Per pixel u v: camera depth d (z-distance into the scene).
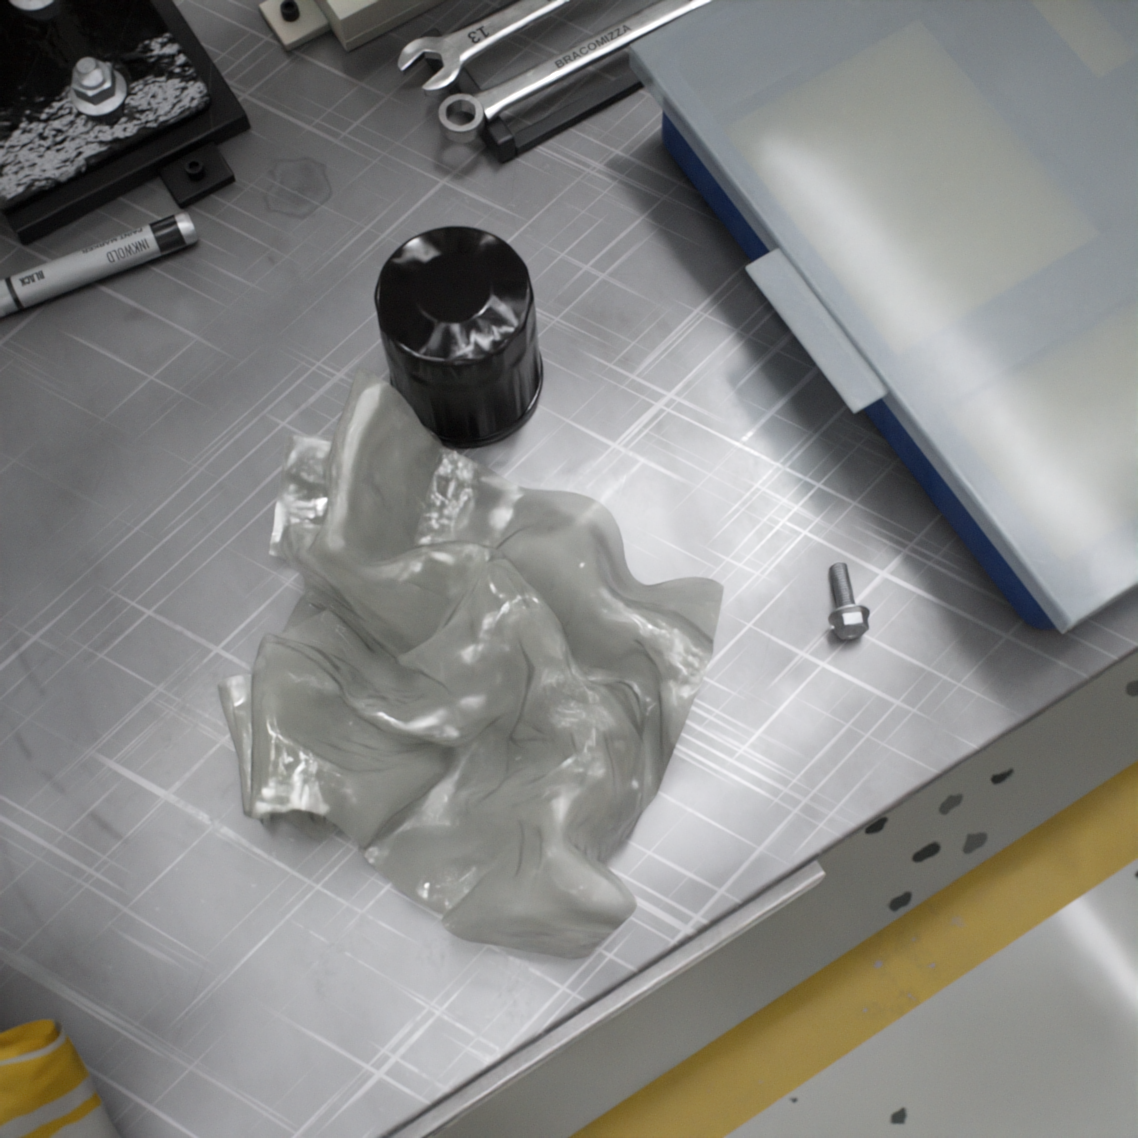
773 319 0.739
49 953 0.649
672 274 0.748
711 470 0.714
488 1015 0.638
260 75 0.789
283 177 0.769
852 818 0.661
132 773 0.673
